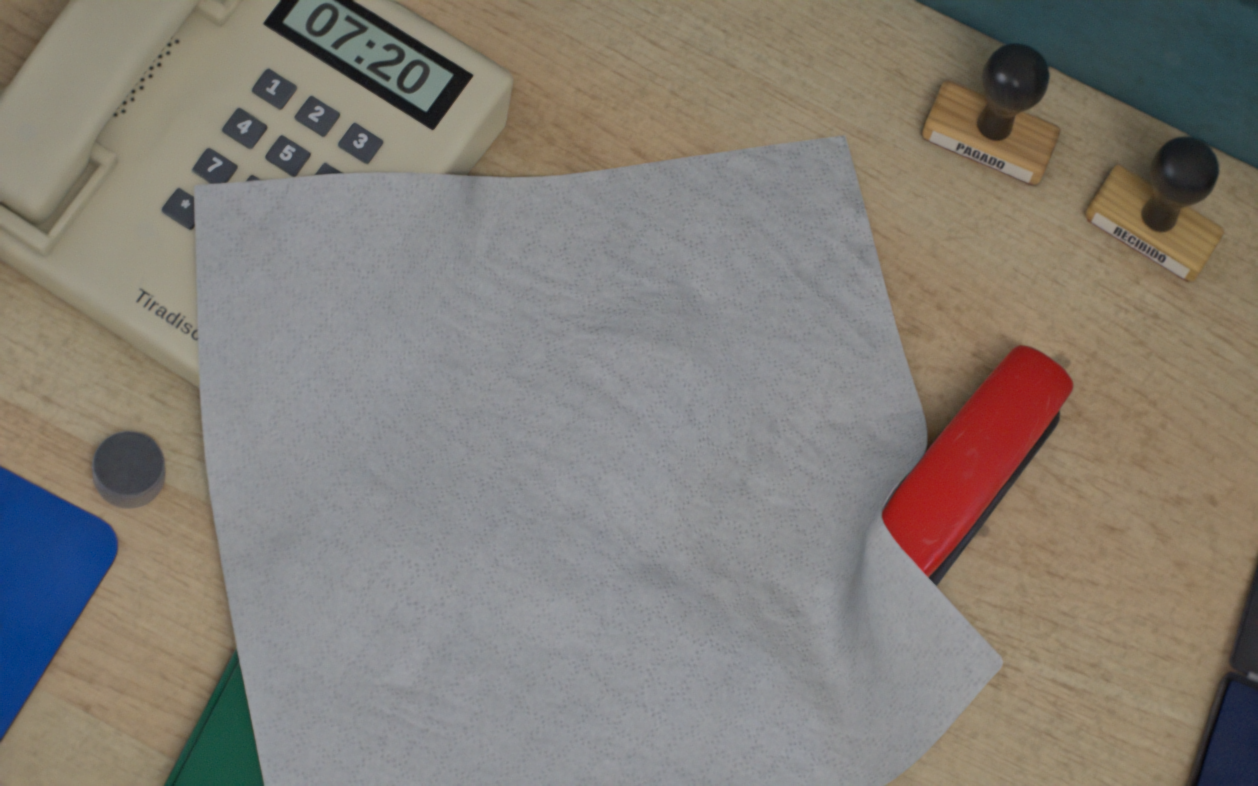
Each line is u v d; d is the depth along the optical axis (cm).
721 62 147.2
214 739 127.7
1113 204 144.7
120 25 134.9
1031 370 137.1
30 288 137.4
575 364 138.5
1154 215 143.5
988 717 134.6
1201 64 144.0
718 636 132.6
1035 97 140.8
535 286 140.6
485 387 138.1
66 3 143.9
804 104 146.8
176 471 134.6
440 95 138.5
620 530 135.0
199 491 134.4
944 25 149.8
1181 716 135.8
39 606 130.7
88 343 136.7
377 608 130.9
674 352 138.8
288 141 137.3
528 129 144.3
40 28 143.2
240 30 139.2
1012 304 143.6
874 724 131.9
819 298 142.3
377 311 136.3
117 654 130.7
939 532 131.6
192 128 137.6
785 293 142.2
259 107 138.0
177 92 138.1
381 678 129.6
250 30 139.2
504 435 136.8
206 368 134.0
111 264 135.4
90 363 136.3
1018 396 136.0
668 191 143.7
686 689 131.2
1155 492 140.4
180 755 127.4
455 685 129.9
